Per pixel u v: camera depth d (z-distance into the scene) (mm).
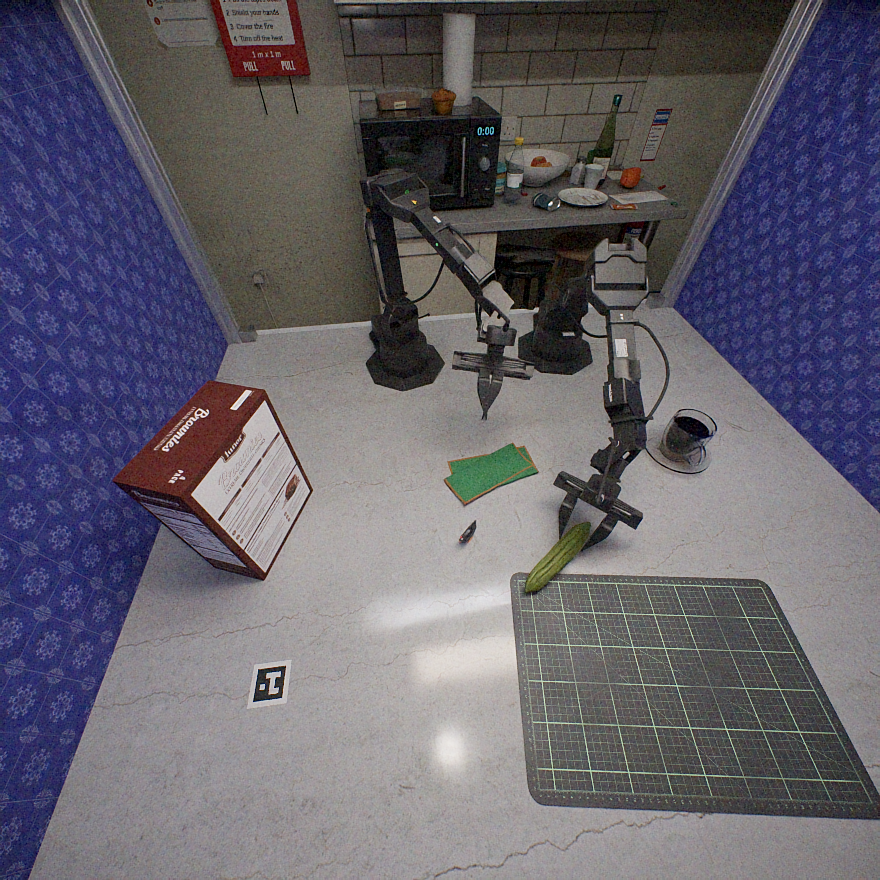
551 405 951
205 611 637
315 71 1488
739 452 850
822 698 551
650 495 779
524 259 1730
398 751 518
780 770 501
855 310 752
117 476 474
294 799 488
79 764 511
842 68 731
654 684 564
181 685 569
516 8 1439
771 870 446
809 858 452
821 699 551
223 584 667
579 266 2277
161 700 557
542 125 1725
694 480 802
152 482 467
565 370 1024
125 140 754
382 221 781
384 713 545
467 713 545
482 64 1542
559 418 922
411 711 547
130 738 529
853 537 716
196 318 960
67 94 629
